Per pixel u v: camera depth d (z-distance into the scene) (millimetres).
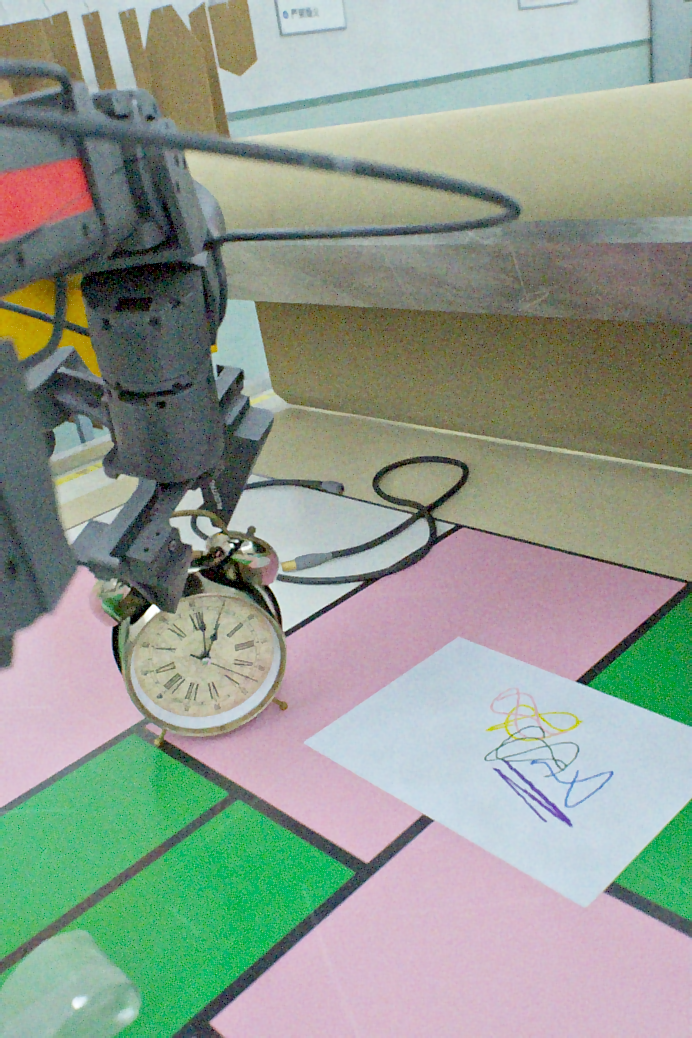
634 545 783
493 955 445
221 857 529
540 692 620
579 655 652
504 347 959
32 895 526
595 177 573
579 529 824
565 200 590
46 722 678
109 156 370
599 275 564
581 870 482
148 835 555
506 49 4077
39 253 294
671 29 4715
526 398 965
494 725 596
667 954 432
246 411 594
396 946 457
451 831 520
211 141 212
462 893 480
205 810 567
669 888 464
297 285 801
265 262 749
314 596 786
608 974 427
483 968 439
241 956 466
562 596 726
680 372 835
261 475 1059
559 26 4293
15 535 220
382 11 3564
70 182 329
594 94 608
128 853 544
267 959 462
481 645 682
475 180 635
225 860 527
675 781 528
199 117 2753
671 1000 411
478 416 1021
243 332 3389
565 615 701
